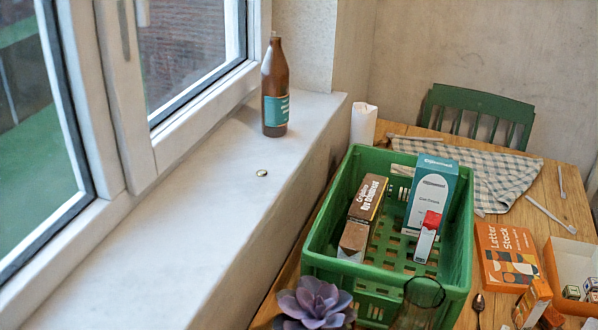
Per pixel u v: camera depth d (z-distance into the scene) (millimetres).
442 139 1396
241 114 1013
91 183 644
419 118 1654
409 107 1644
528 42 1342
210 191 773
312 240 792
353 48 1255
